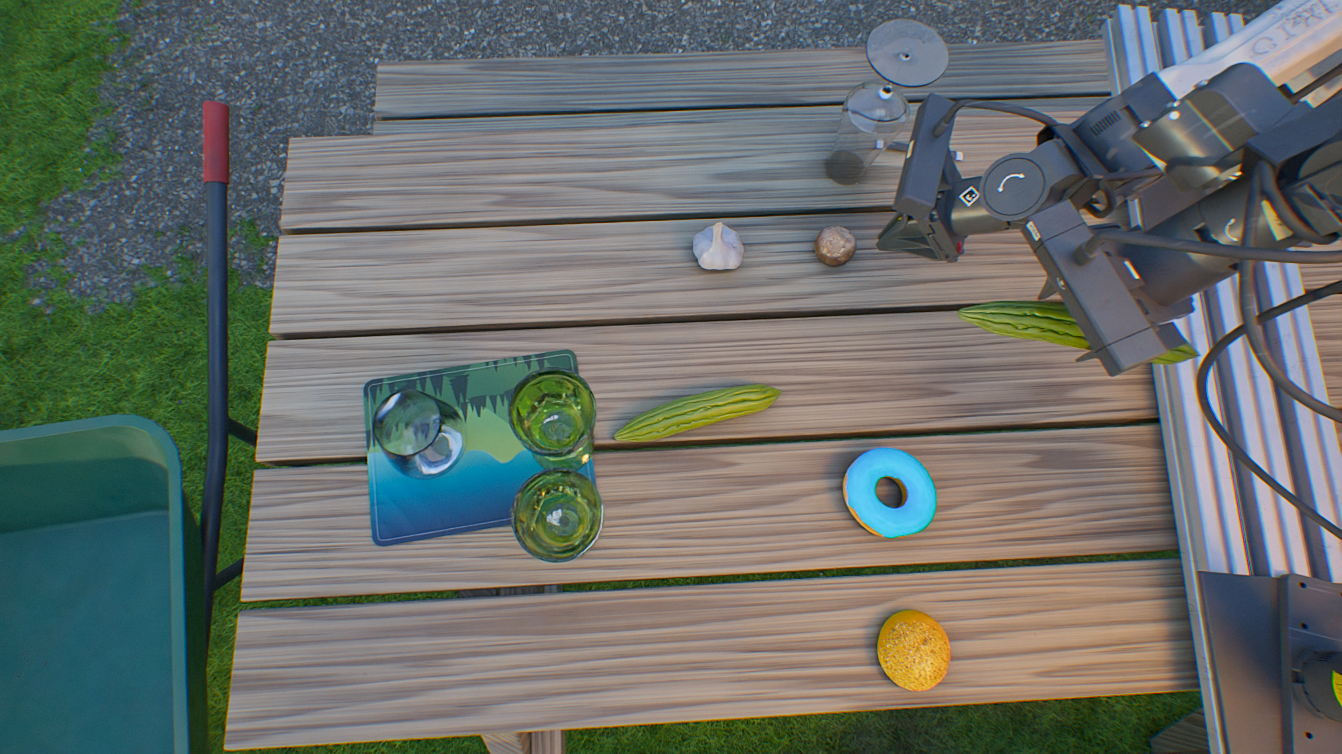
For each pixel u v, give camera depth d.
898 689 0.733
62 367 1.600
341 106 1.826
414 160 0.917
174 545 0.890
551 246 0.883
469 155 0.921
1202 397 0.614
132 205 1.728
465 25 1.912
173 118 1.806
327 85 1.843
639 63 1.335
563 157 0.922
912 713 1.413
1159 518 0.793
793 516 0.787
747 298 0.866
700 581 1.483
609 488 0.792
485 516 0.778
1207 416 0.627
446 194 0.903
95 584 1.099
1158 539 0.786
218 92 1.832
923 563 0.776
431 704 0.721
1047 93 1.331
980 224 0.706
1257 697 0.694
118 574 1.103
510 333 0.847
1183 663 0.746
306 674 0.728
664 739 1.391
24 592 1.093
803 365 0.841
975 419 0.824
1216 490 0.767
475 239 0.884
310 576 0.758
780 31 1.924
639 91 1.315
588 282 0.869
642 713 0.722
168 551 1.113
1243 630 0.713
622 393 0.826
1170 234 0.506
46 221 1.710
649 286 0.869
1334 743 0.673
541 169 0.916
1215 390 0.796
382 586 0.756
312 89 1.840
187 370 1.603
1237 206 0.470
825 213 0.921
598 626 0.747
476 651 0.737
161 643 1.084
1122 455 0.814
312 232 0.897
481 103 1.301
